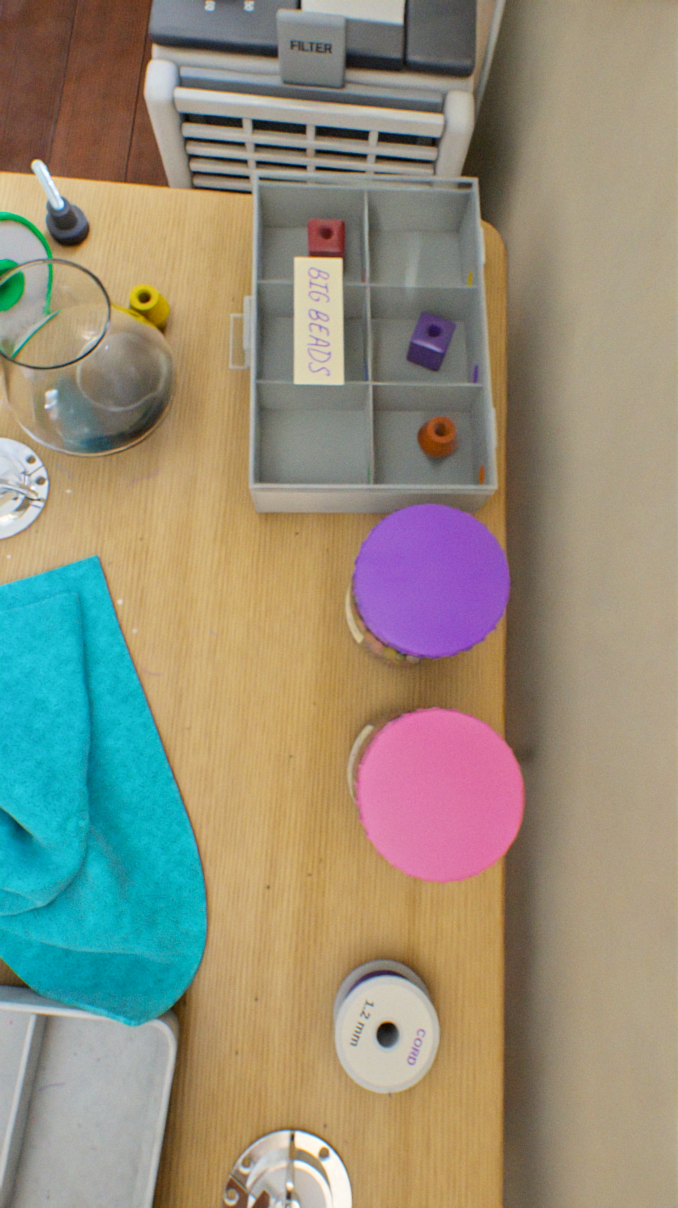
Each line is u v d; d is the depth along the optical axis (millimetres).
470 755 235
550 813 326
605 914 260
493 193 543
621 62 297
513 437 436
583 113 342
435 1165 289
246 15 386
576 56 359
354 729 326
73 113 973
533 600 373
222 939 303
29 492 324
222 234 378
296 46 369
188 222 378
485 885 315
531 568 380
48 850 281
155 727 318
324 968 303
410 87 406
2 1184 262
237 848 311
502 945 310
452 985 305
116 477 345
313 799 318
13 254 314
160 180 959
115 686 320
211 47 389
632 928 238
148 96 390
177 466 348
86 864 284
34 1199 274
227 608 334
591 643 290
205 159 438
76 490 342
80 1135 280
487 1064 299
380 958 305
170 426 352
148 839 307
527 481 399
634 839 241
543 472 370
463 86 406
